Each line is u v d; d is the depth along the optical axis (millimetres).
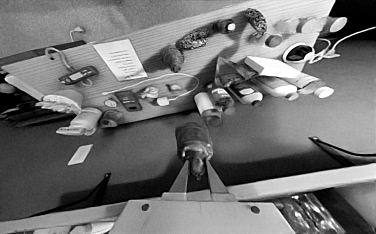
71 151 607
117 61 414
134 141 570
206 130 275
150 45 391
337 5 808
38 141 741
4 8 750
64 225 204
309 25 310
